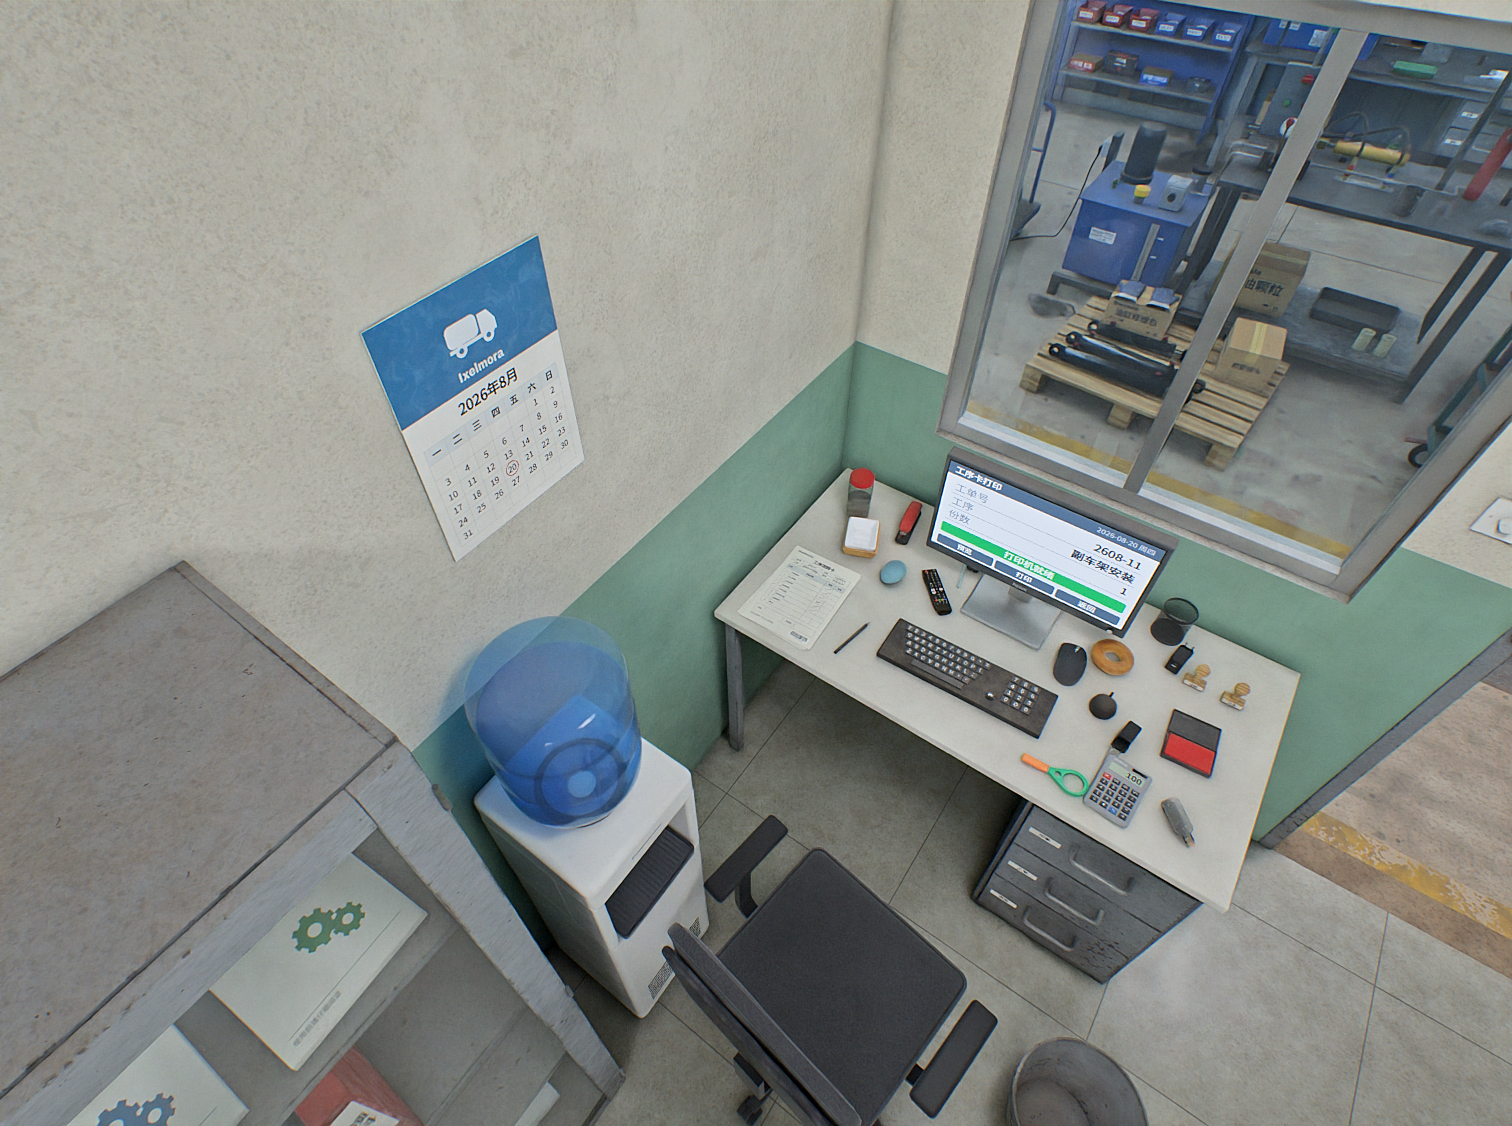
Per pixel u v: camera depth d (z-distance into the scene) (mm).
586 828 1535
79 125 674
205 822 698
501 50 961
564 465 1400
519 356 1199
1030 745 1880
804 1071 1271
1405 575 1720
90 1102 614
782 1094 1422
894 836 2514
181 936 638
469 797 1621
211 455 888
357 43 826
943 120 1712
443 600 1301
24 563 783
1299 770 2216
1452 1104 2035
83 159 686
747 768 2673
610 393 1424
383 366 1014
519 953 1151
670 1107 2054
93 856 679
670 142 1270
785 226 1660
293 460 972
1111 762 1828
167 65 705
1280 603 1938
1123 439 1985
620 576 1730
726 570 2179
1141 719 1921
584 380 1350
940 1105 1494
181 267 783
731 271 1569
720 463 1880
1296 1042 2130
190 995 651
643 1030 2169
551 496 1414
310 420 968
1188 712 1932
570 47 1040
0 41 615
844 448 2510
